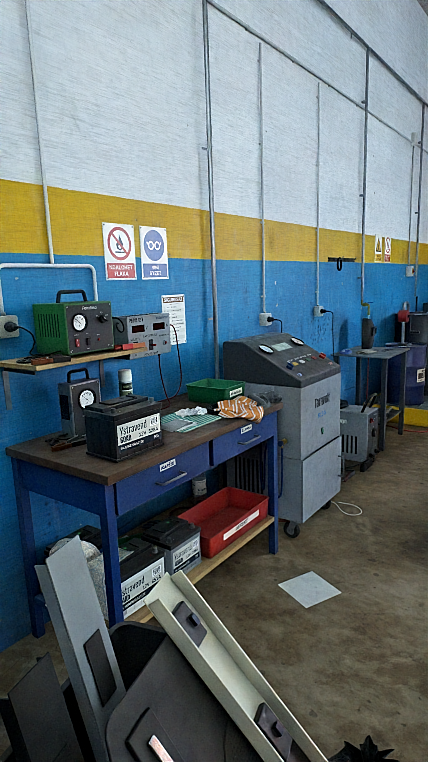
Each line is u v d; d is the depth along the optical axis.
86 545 2.102
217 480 3.258
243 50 3.061
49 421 2.179
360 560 2.673
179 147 2.683
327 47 3.939
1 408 1.992
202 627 0.828
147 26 2.424
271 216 3.497
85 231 2.241
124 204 2.410
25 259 2.017
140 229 2.504
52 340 1.975
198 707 0.762
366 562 2.653
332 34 3.987
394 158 5.416
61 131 2.096
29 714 0.746
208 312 3.019
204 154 2.854
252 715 0.813
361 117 4.600
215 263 2.943
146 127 2.479
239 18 3.000
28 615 2.183
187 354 2.895
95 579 1.909
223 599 2.386
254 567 2.643
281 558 2.720
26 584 2.132
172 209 2.683
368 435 3.788
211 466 2.211
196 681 0.787
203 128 2.827
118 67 2.306
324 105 3.988
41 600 2.097
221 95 2.929
